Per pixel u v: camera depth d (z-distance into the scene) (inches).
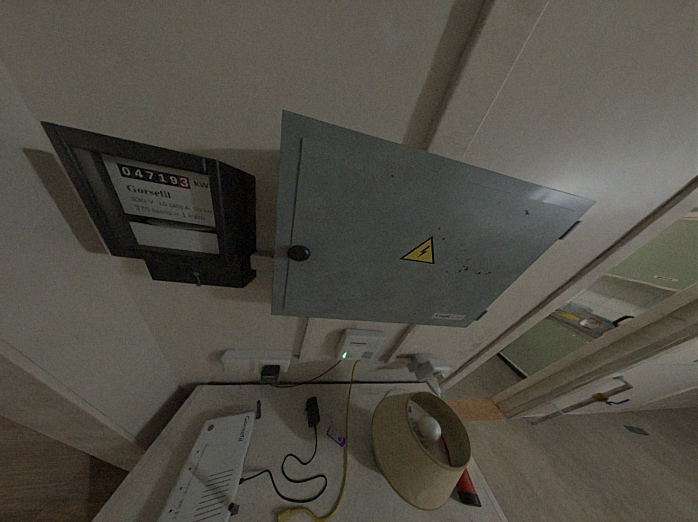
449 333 19.54
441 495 10.95
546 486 33.69
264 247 11.42
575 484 34.82
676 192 11.96
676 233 42.36
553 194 7.54
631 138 9.73
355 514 13.26
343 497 13.94
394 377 24.84
